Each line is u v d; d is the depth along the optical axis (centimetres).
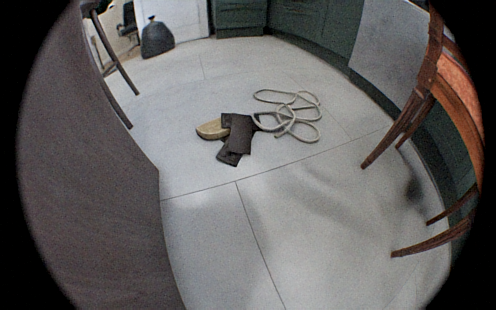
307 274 23.2
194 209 32.3
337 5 51.8
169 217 30.5
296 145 44.4
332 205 33.0
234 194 35.0
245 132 43.6
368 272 20.3
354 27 52.1
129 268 11.6
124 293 7.2
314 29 83.8
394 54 37.1
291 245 27.7
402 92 42.6
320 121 51.7
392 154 43.2
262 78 70.5
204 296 19.9
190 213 31.6
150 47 106.0
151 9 92.8
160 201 32.7
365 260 22.7
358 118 55.1
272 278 23.3
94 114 13.5
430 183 32.6
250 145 42.5
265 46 115.3
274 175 38.3
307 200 34.1
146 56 112.7
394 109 56.0
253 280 23.0
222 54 97.5
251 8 112.4
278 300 19.8
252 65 81.8
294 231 29.6
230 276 23.5
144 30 91.5
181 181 36.5
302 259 25.6
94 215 10.0
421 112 27.4
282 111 54.1
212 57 93.5
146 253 17.8
